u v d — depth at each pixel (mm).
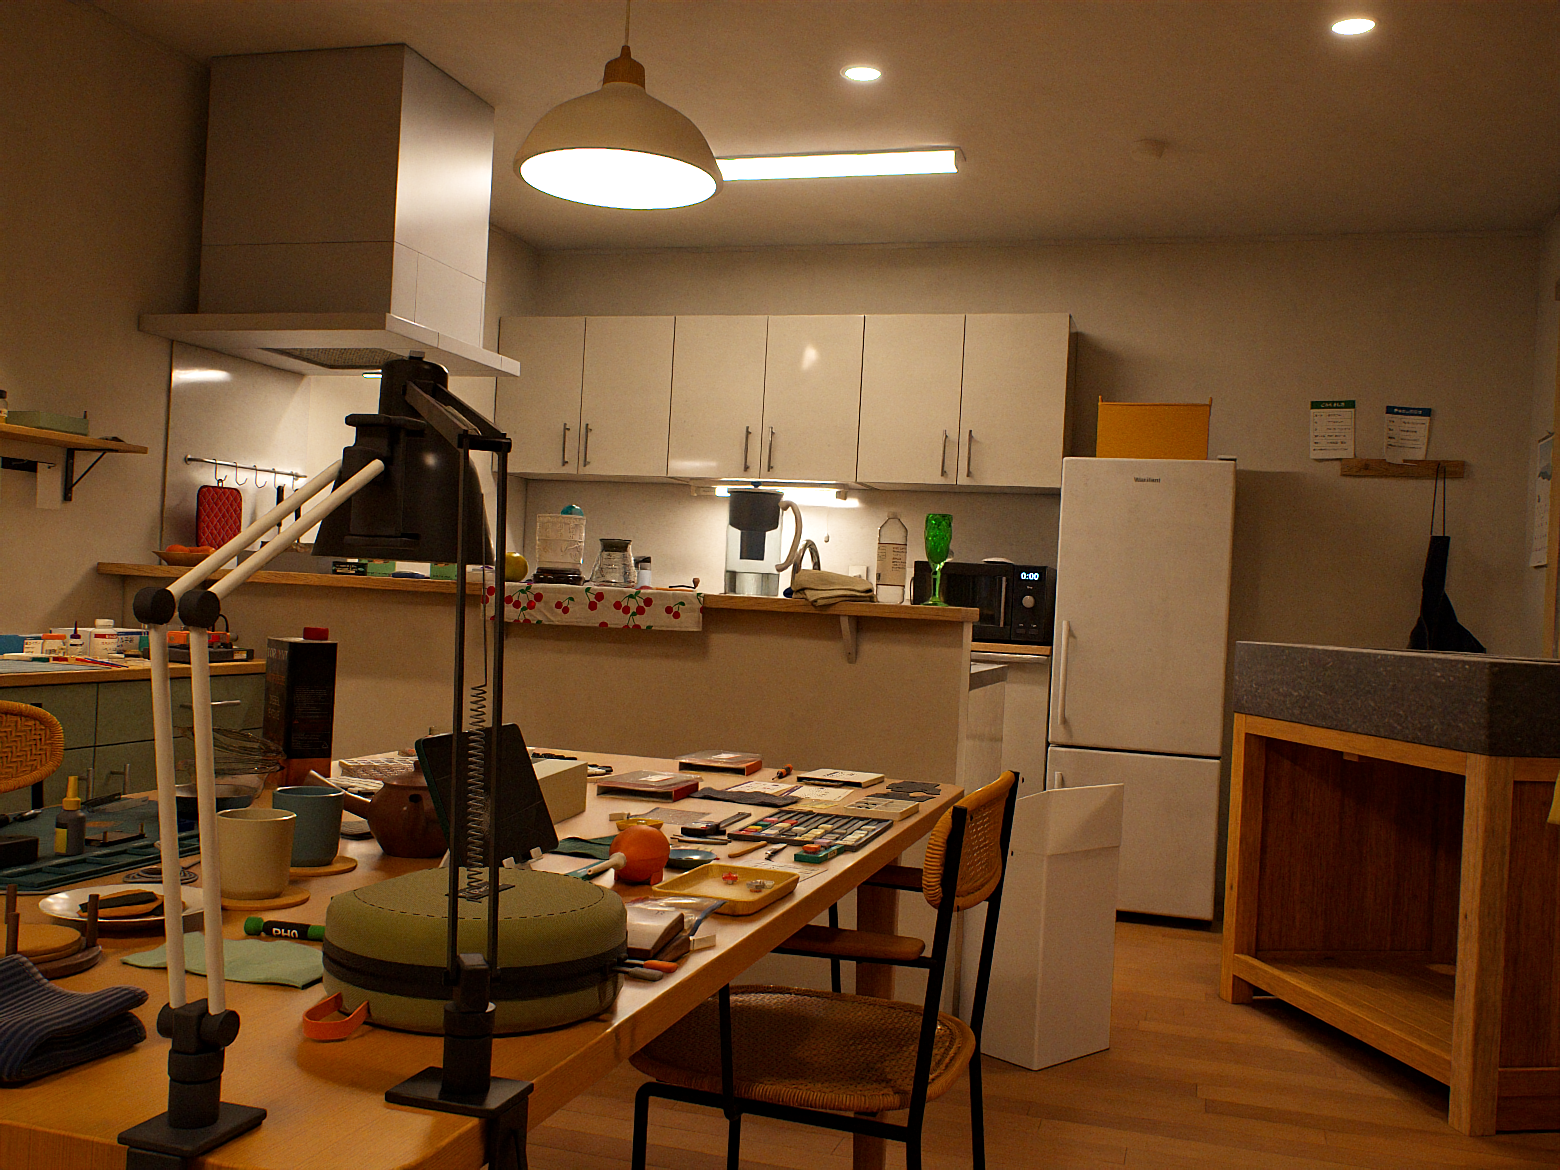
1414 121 3985
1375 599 5115
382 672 3625
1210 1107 2982
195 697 687
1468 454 5037
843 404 5355
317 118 3870
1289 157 4349
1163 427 4857
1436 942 3934
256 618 3734
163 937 1097
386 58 3812
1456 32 3380
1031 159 4499
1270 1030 3568
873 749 3259
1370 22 3343
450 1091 780
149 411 3918
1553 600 4314
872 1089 1717
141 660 3324
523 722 3510
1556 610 4287
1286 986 3550
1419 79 3680
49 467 3587
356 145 3834
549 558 3495
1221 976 3853
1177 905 4663
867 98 4031
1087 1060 3252
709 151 2156
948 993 3254
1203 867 4643
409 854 1454
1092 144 4325
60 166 3579
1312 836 3881
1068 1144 2733
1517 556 4987
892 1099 1682
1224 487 4645
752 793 2019
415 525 1098
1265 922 3855
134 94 3807
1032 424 5153
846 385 5353
